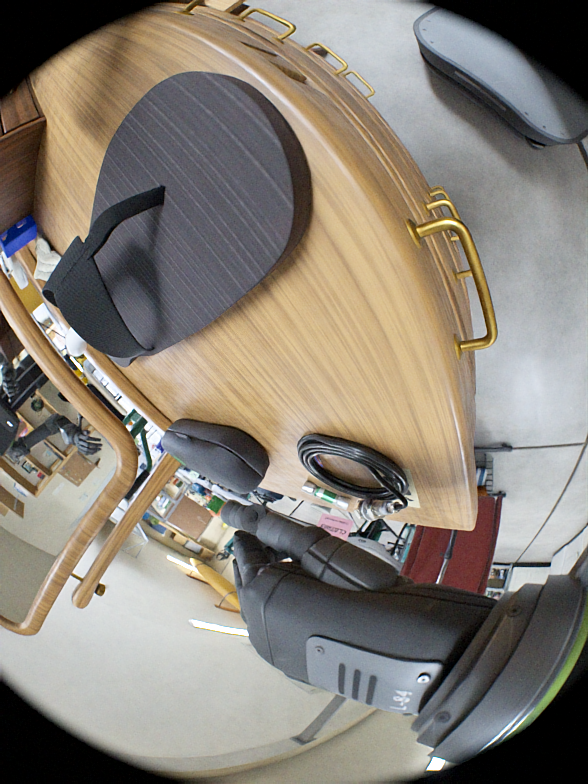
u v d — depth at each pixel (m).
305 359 0.126
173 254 0.091
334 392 0.134
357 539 1.236
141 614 1.904
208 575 4.535
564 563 1.197
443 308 0.145
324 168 0.056
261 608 0.062
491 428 1.103
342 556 0.071
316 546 0.078
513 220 0.462
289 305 0.105
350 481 0.216
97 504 0.275
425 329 0.082
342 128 0.085
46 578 0.187
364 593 0.056
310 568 0.072
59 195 0.102
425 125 0.382
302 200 0.060
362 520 3.481
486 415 1.068
